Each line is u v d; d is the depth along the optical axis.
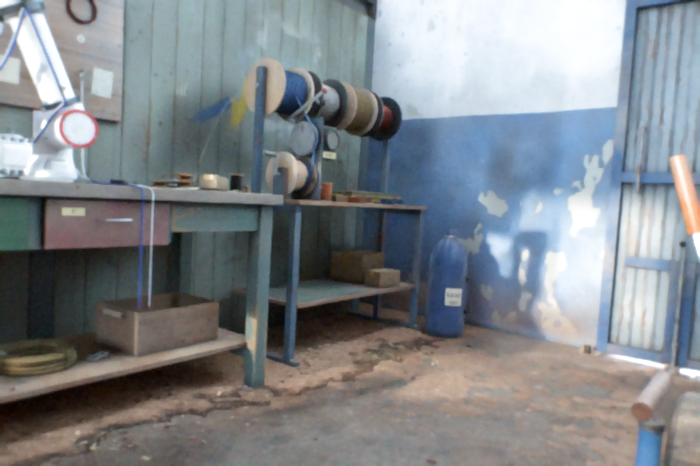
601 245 3.309
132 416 1.975
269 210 2.335
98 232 1.746
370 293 3.145
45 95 1.581
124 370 1.923
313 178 2.755
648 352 3.063
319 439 1.895
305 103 2.898
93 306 2.487
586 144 3.357
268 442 1.850
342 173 3.822
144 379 2.332
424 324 3.797
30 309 2.274
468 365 2.879
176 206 1.988
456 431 2.028
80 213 1.696
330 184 3.164
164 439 1.828
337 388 2.416
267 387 2.374
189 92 2.791
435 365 2.845
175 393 2.220
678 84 2.995
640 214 3.116
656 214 3.060
